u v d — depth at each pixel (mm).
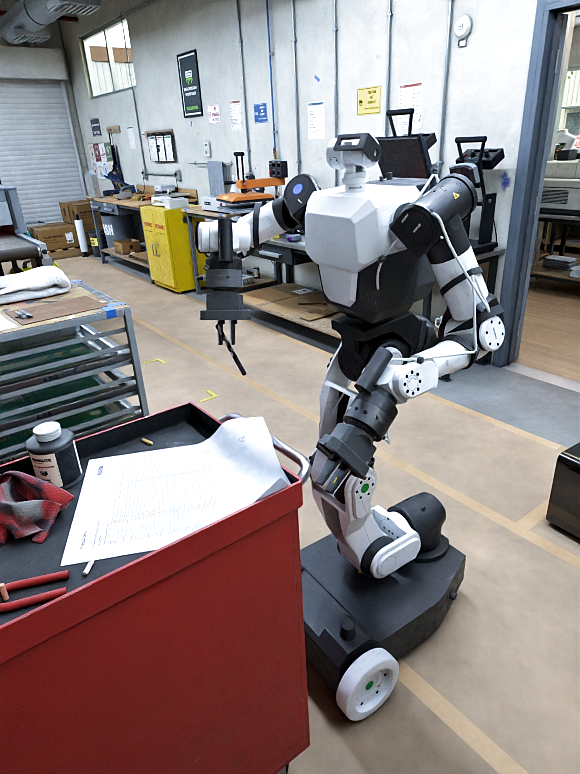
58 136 8573
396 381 1029
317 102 4360
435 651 1701
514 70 3065
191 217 5529
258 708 1148
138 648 887
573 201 4788
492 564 2030
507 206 3333
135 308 5456
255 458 1091
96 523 979
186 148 6241
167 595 890
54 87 8355
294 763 1417
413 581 1746
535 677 1608
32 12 5867
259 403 3358
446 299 1181
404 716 1517
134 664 893
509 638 1733
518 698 1551
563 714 1504
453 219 1085
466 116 3376
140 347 4391
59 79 8197
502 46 3080
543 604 1851
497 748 1429
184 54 5671
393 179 1376
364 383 1029
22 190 8491
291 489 980
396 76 3698
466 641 1730
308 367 3852
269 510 962
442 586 1722
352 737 1471
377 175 4085
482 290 1152
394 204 1162
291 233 4278
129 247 7102
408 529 1726
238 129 5323
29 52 7796
